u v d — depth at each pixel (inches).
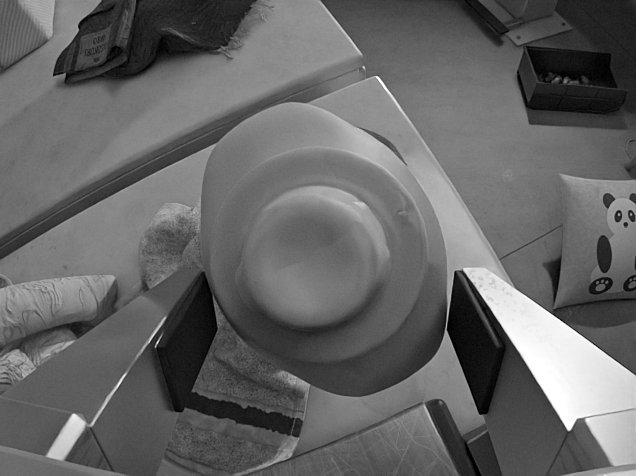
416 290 2.81
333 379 3.84
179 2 19.02
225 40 20.26
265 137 3.89
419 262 2.81
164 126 18.89
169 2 18.81
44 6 23.73
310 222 2.06
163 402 2.95
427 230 3.52
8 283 16.34
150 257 14.71
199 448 12.93
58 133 20.14
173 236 14.63
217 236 2.89
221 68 19.78
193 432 12.96
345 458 10.76
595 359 2.32
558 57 57.56
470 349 3.34
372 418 13.03
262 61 19.53
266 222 2.07
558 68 59.85
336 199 2.11
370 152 3.60
